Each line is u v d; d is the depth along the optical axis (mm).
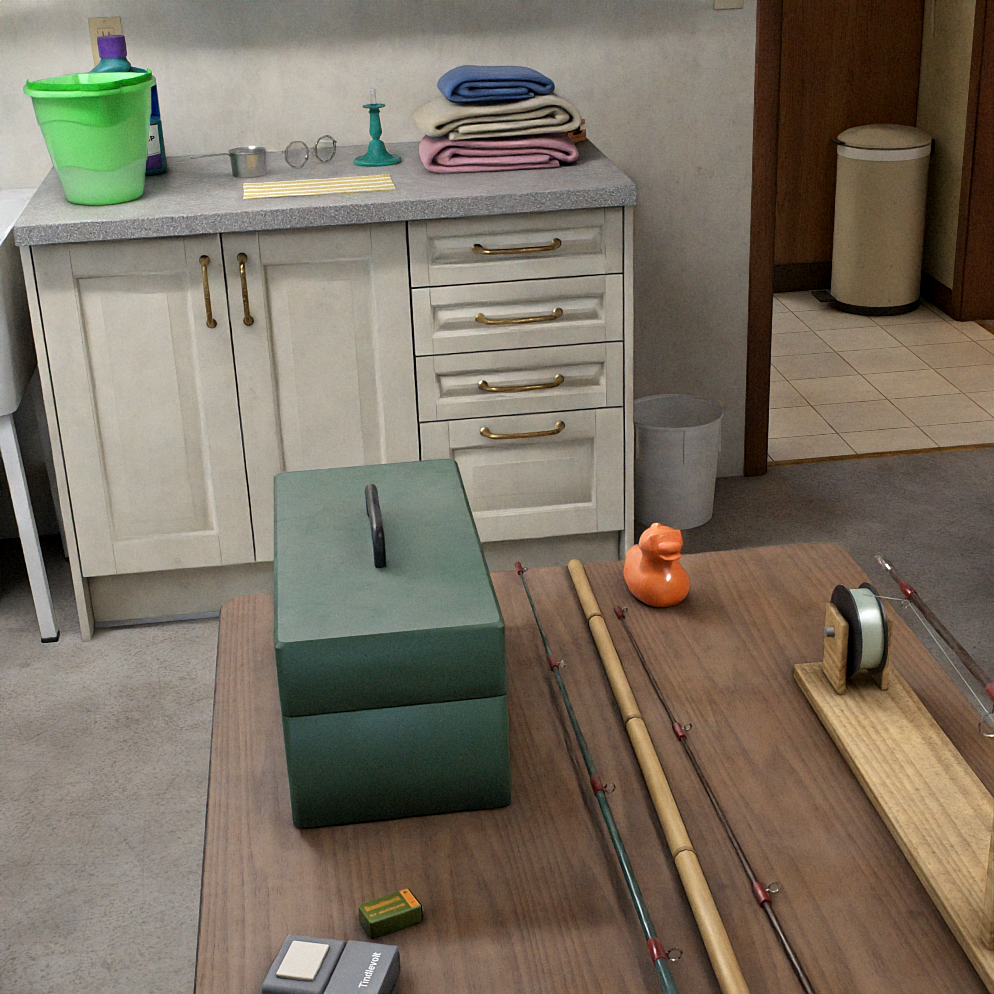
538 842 1374
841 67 5295
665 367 3895
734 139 3694
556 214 3100
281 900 1312
